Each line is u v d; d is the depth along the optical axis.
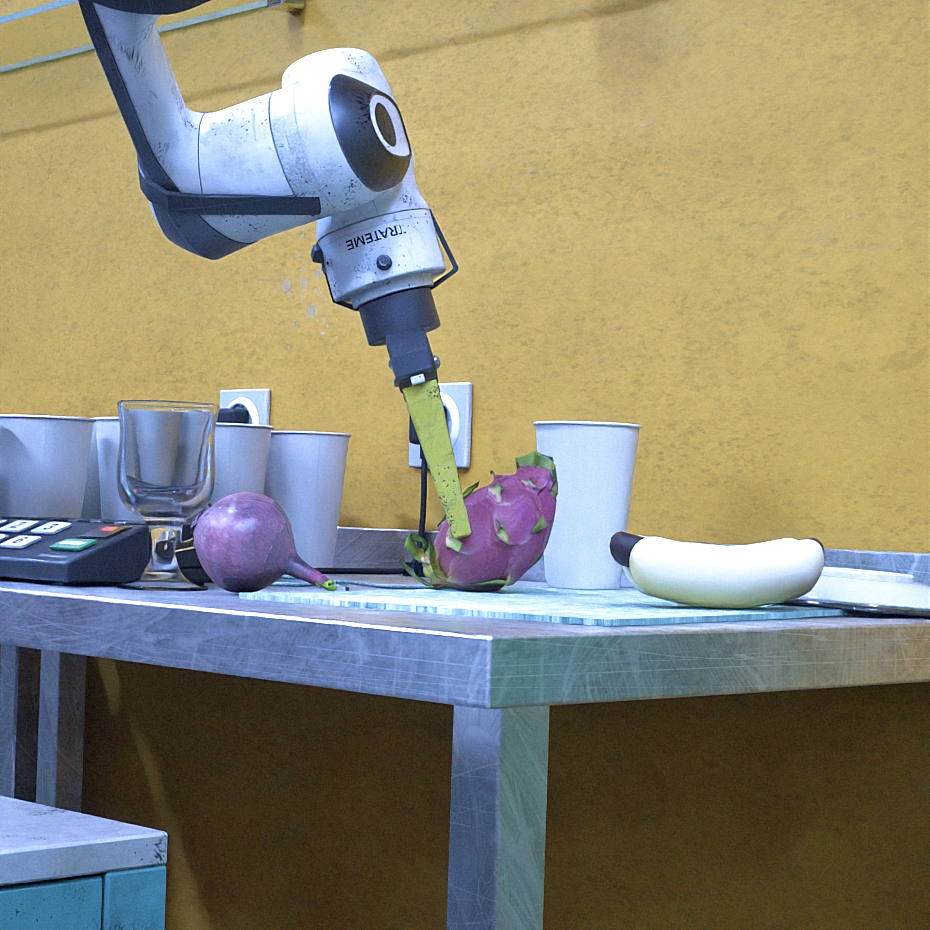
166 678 2.377
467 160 2.039
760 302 1.766
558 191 1.946
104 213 2.504
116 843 0.971
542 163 1.963
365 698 2.122
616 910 1.861
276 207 1.444
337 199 1.445
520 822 1.146
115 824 1.010
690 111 1.830
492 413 2.000
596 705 1.888
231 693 2.287
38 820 1.015
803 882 1.712
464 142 2.043
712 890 1.782
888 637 1.351
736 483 1.778
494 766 1.137
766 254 1.763
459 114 2.049
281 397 2.241
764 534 1.754
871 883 1.663
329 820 2.157
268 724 2.237
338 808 2.147
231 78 2.327
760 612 1.367
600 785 1.881
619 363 1.882
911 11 1.664
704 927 1.787
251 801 2.254
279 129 1.426
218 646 1.274
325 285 2.193
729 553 1.372
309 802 2.182
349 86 1.436
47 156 2.603
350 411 2.155
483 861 1.141
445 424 1.487
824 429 1.712
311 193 1.437
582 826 1.895
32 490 1.751
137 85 1.390
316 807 2.173
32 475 1.750
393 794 2.086
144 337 2.433
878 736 1.663
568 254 1.934
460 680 1.115
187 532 1.589
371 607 1.335
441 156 2.067
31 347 2.615
